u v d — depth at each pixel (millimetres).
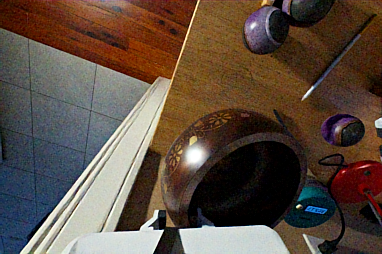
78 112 1313
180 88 435
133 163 448
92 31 1058
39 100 1275
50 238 268
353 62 397
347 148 506
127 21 1029
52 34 1071
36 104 1291
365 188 523
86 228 293
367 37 374
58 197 1760
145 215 366
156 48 1093
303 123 472
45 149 1483
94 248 161
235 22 367
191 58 402
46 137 1426
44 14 1022
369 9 351
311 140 496
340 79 416
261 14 306
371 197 503
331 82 419
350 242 525
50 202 1799
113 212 326
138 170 431
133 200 384
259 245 164
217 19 365
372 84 419
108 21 1031
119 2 986
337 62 390
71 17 1026
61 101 1275
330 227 549
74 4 996
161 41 1074
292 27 368
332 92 431
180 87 434
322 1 284
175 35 1057
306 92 432
